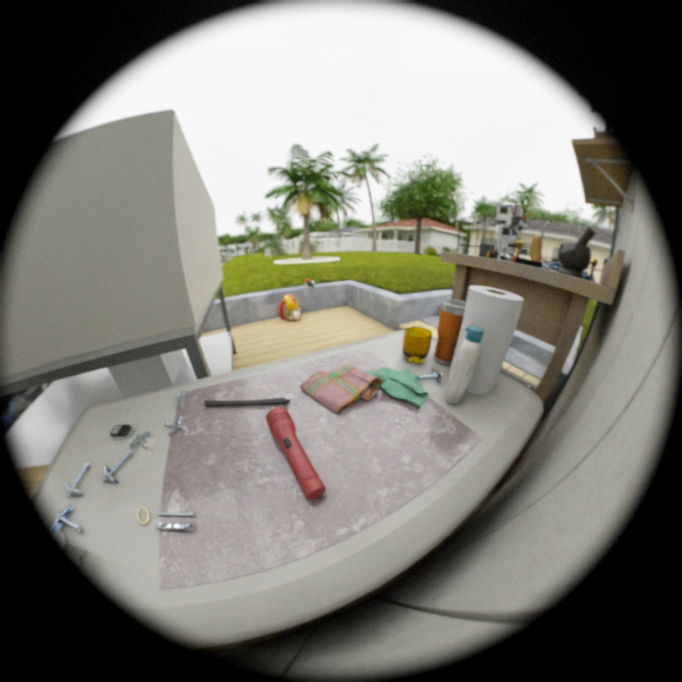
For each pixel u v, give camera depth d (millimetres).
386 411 385
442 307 483
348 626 173
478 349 332
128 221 302
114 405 348
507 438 287
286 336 2091
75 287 277
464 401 391
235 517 196
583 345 630
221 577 123
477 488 222
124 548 110
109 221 275
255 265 7264
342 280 3120
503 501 345
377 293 2314
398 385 433
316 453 302
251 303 2396
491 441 287
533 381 1116
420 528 187
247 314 2425
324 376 453
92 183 212
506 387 413
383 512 210
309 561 156
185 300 446
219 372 1099
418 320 2246
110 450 238
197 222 615
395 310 2098
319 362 556
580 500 74
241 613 93
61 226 204
